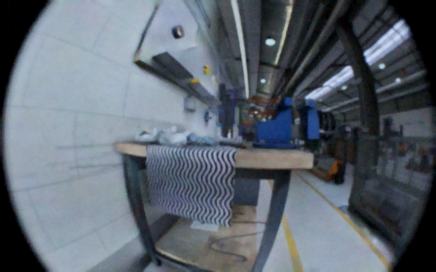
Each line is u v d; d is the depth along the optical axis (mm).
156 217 686
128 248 387
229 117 2854
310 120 397
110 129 419
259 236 888
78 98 245
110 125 418
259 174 343
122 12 280
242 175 355
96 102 333
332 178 1838
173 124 934
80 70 221
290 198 1554
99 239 250
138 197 484
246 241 649
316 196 1451
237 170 358
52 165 140
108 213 353
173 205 354
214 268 428
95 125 341
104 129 387
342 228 624
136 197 471
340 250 393
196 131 1369
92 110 319
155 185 369
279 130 427
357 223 557
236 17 1137
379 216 323
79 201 227
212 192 321
